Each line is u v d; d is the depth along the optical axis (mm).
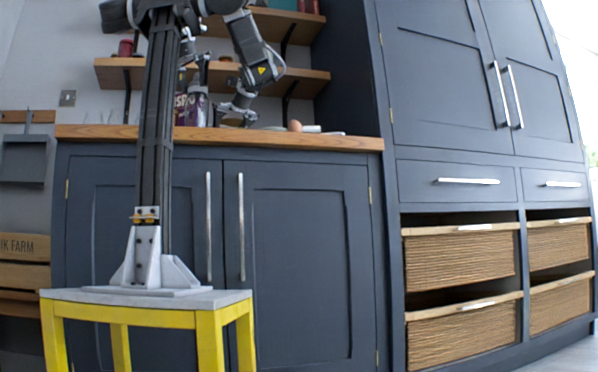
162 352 1003
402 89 1388
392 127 1340
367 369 1161
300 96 1892
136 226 795
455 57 1528
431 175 1350
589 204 1655
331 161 1266
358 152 1303
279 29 1831
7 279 1050
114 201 1049
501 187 1451
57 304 630
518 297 1381
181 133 1099
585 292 1566
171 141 882
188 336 1036
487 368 1332
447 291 1852
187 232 1098
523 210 1471
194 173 1128
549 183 1511
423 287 1283
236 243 1125
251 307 902
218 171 1151
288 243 1180
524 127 1585
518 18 1774
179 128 1100
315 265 1191
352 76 1528
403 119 1361
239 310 786
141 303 620
